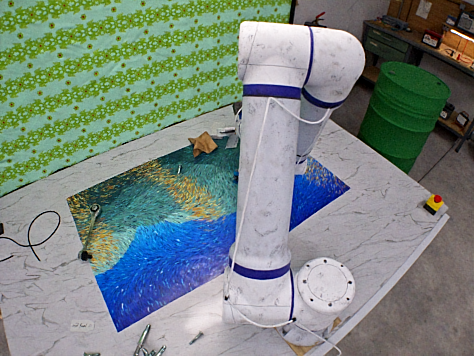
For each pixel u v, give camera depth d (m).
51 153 1.275
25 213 1.145
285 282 0.701
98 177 1.324
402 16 3.085
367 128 2.298
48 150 1.255
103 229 1.121
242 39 0.556
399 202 1.288
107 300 0.917
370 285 0.995
